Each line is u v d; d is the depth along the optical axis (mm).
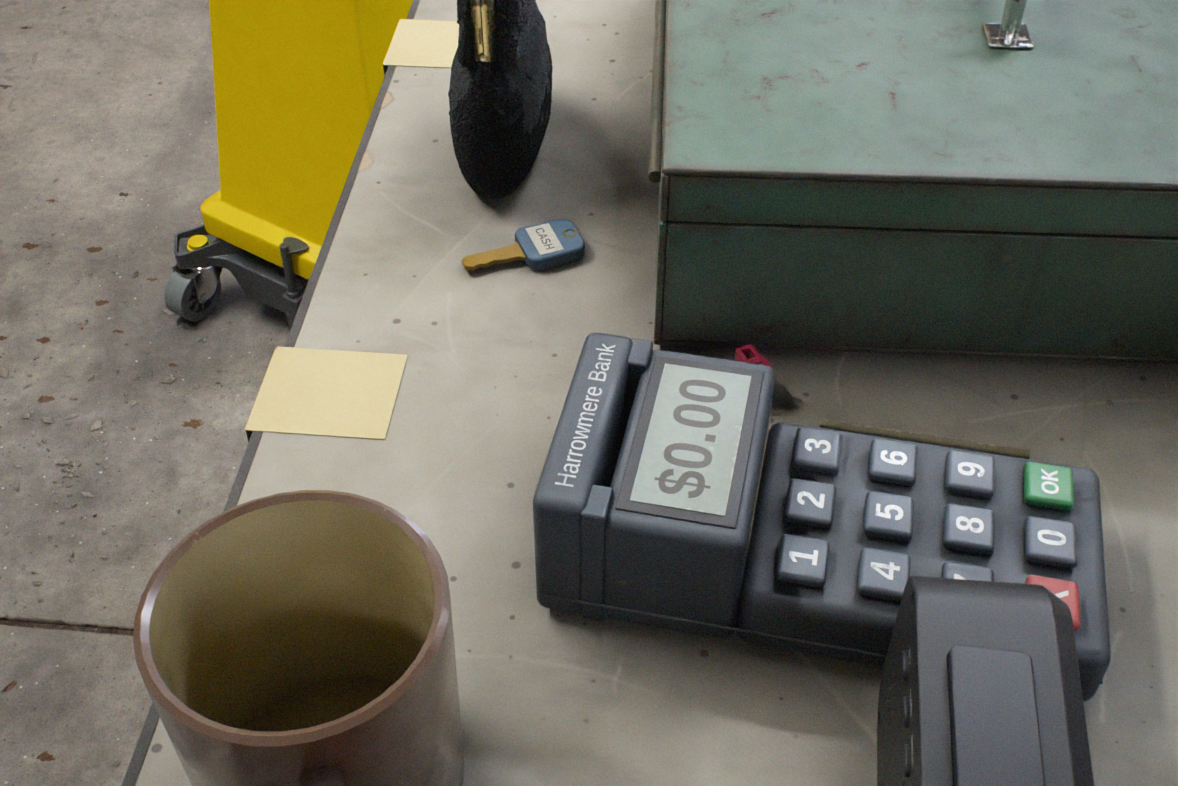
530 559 480
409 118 681
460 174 646
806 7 575
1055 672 356
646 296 581
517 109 593
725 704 437
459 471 510
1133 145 500
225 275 1751
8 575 1406
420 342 562
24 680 1315
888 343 545
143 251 1788
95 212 1850
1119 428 522
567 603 453
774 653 451
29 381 1614
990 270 515
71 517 1462
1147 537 484
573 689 441
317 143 1456
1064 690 352
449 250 605
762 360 525
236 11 1418
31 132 1991
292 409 534
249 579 393
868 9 574
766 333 546
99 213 1849
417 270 595
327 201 1499
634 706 437
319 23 1358
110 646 1342
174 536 1441
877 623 425
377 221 621
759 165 494
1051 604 371
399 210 627
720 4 578
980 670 354
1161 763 420
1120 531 486
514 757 424
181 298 1641
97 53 2148
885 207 498
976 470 461
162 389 1601
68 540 1439
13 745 1264
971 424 525
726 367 467
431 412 533
